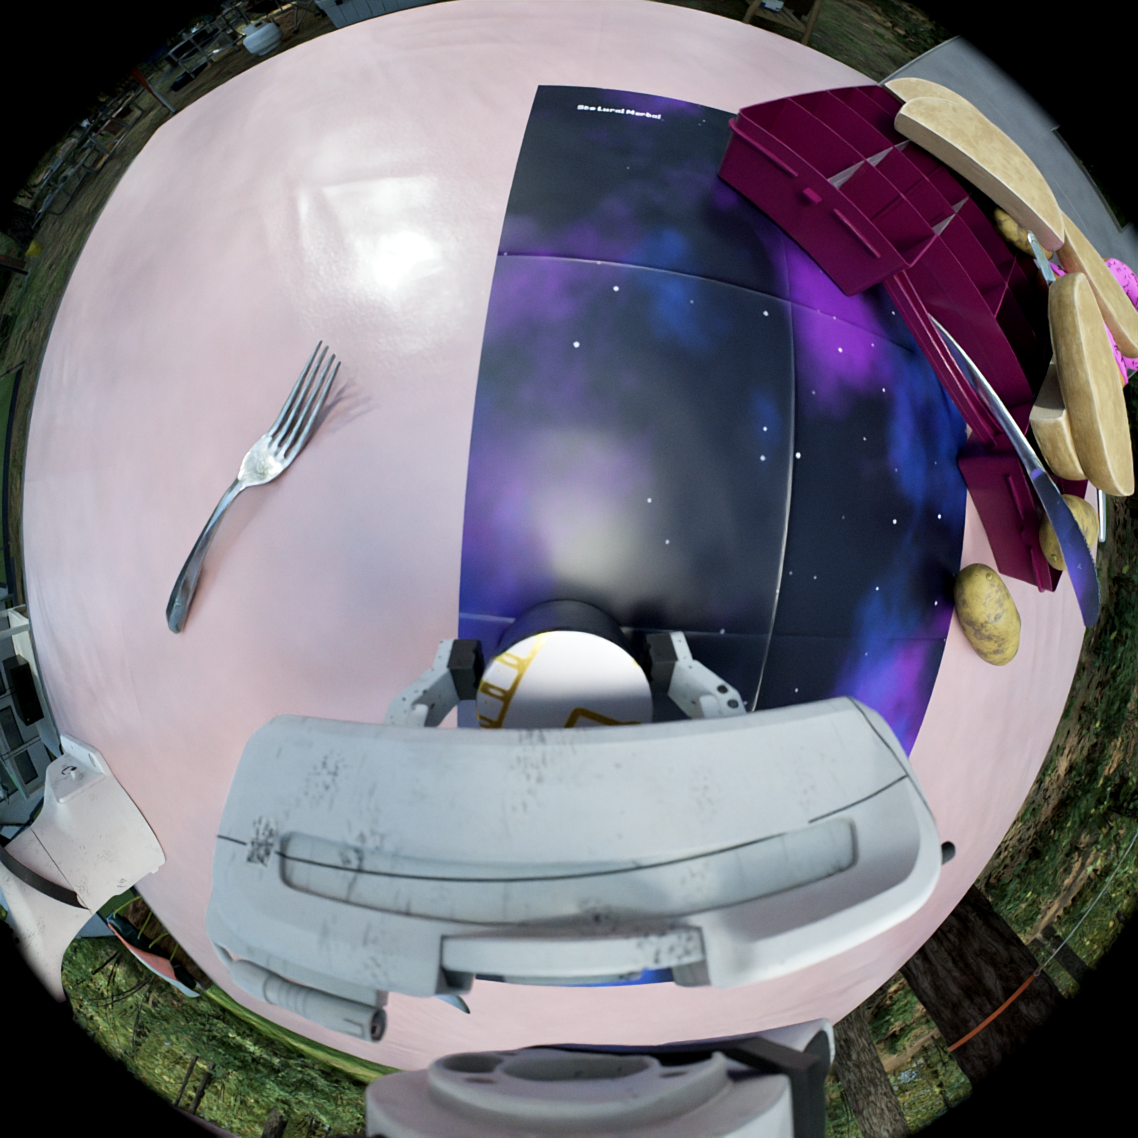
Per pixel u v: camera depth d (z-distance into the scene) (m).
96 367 0.150
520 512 0.173
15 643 0.915
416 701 0.122
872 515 0.173
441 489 0.171
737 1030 0.267
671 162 0.145
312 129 0.131
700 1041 0.067
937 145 0.069
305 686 0.184
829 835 0.072
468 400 0.166
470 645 0.145
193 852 0.212
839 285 0.152
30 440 0.152
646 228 0.153
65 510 0.166
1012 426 0.112
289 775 0.086
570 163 0.146
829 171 0.119
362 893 0.065
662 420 0.168
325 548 0.175
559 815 0.084
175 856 0.216
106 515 0.169
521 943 0.050
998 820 0.222
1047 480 0.097
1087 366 0.056
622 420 0.168
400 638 0.181
